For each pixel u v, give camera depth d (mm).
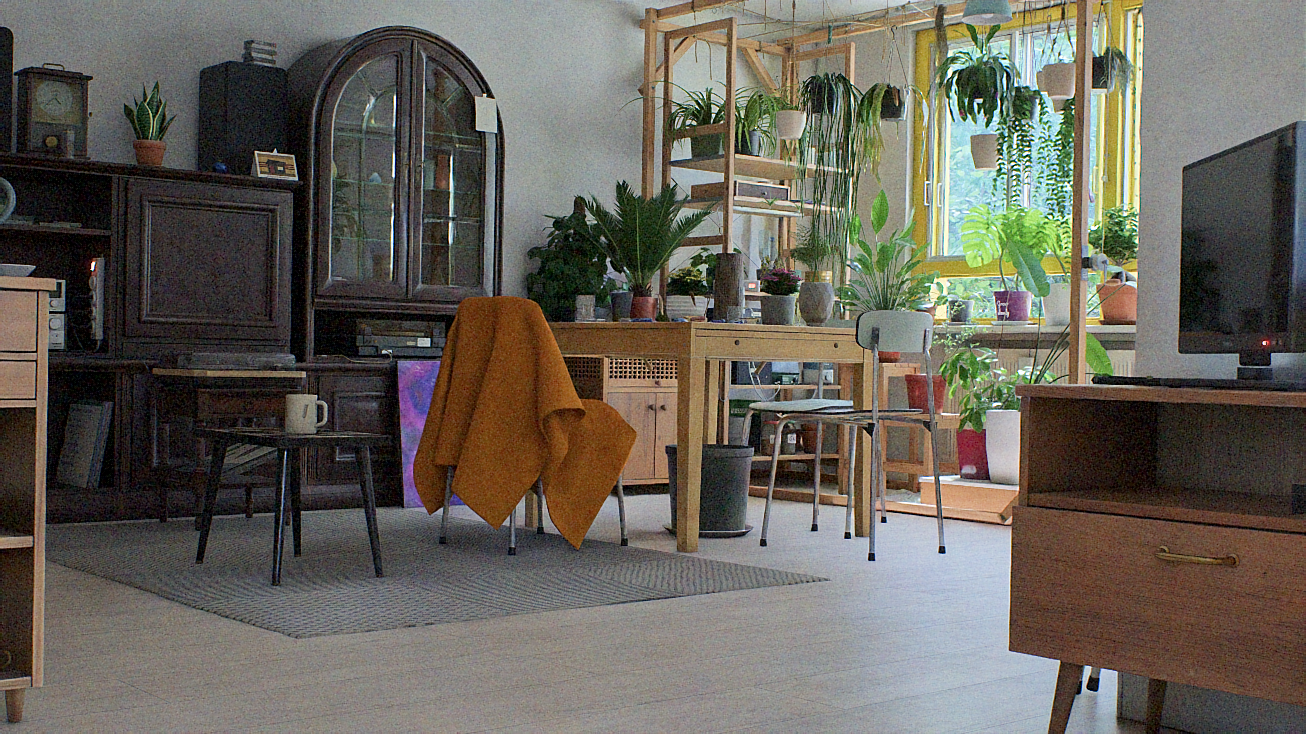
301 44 6641
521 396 4891
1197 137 2700
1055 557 2425
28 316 2561
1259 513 2224
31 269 2589
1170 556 2224
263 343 6094
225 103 6082
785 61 8286
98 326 5724
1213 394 2232
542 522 5450
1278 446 2561
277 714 2688
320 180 6246
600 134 7708
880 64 8325
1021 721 2754
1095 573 2370
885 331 5040
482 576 4378
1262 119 2610
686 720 2711
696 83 8115
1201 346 2520
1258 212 2272
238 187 6007
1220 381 2323
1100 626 2362
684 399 5070
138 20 6176
